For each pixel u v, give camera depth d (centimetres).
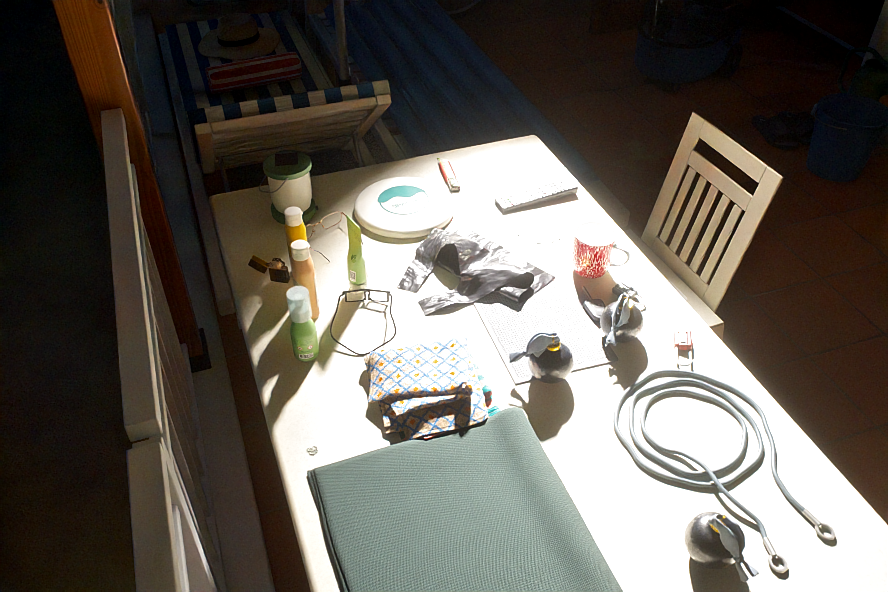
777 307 266.2
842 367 245.5
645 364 146.0
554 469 127.0
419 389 135.3
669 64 367.4
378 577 113.2
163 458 102.1
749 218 186.4
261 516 204.9
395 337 151.1
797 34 433.3
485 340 150.6
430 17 353.0
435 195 182.1
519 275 163.0
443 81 299.5
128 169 151.7
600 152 340.2
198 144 216.1
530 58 409.3
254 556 179.7
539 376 139.2
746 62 406.9
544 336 136.7
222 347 237.7
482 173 194.3
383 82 219.0
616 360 146.5
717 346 149.6
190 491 150.2
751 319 261.7
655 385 141.1
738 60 392.0
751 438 133.3
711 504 123.5
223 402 214.0
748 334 256.3
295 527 121.0
